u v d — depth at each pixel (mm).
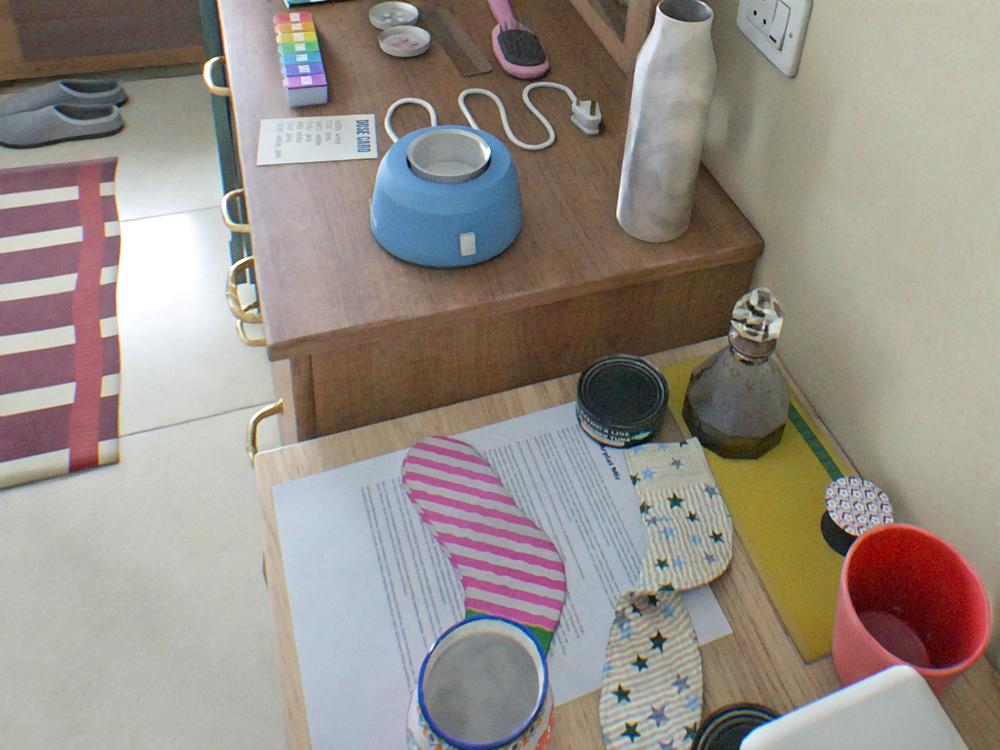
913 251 786
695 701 695
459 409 893
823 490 864
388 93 1149
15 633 1379
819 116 888
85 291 1930
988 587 748
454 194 884
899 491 840
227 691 1348
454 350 908
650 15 960
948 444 773
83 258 2006
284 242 910
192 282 1994
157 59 2563
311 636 705
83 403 1709
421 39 1263
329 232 930
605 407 879
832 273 897
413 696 618
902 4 764
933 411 785
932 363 780
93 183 2209
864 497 822
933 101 744
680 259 960
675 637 728
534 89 1197
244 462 1655
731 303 1044
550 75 1230
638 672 708
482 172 924
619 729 674
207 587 1467
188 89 2584
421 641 712
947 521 785
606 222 994
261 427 1719
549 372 980
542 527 802
